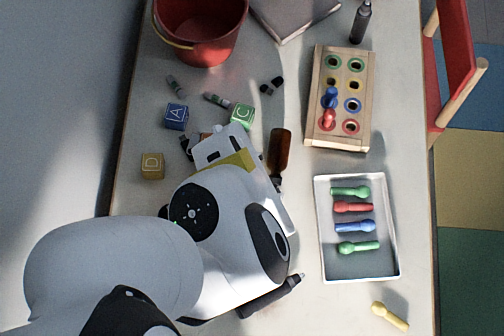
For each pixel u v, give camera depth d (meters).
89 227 0.497
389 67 1.201
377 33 1.232
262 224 0.768
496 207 1.655
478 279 1.577
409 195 1.099
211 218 0.727
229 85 1.175
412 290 1.033
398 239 1.067
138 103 1.155
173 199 0.750
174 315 0.563
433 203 1.660
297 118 1.152
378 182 1.105
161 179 1.097
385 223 1.076
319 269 1.043
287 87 1.177
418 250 1.060
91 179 1.056
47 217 0.834
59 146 0.864
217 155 0.871
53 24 0.795
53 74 0.812
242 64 1.194
